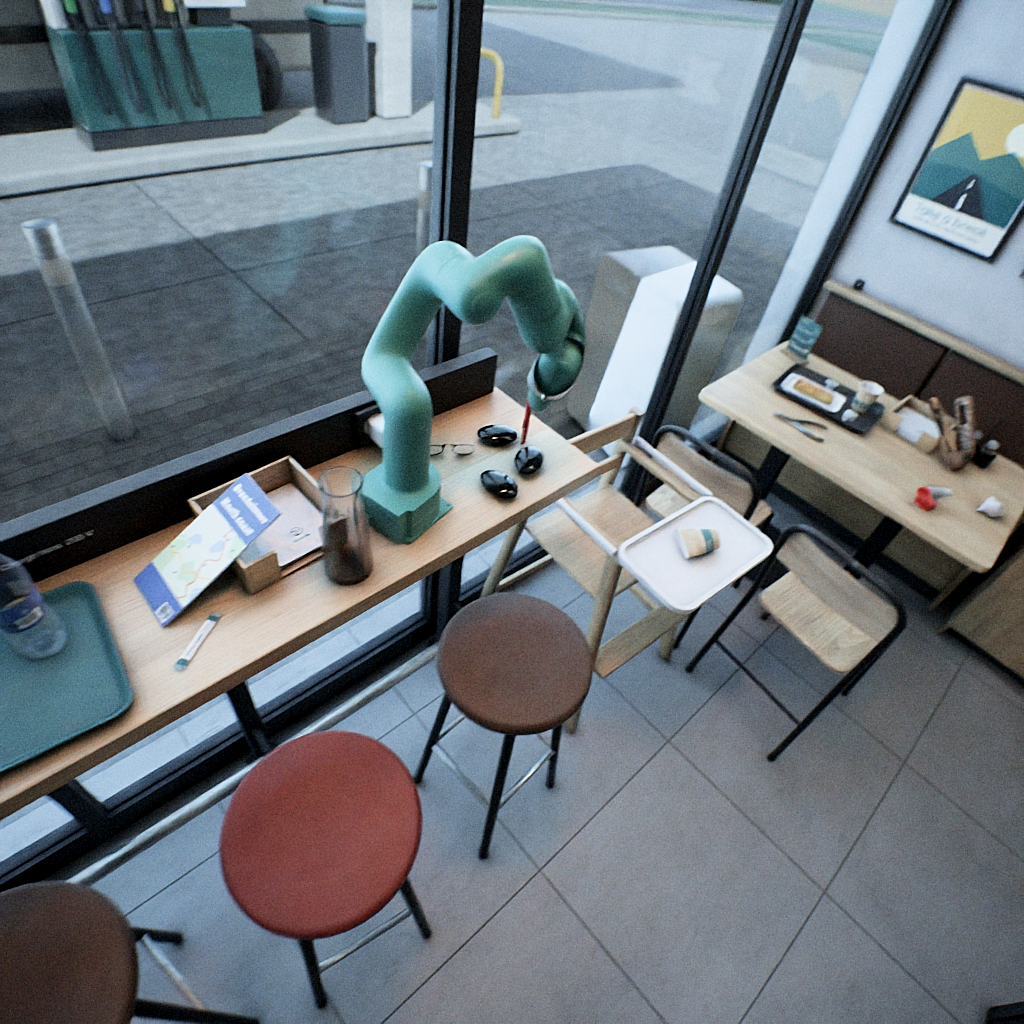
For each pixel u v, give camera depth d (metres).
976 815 1.910
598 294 2.720
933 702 2.203
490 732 1.945
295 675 2.005
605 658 1.820
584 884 1.661
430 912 1.574
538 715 1.202
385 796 1.059
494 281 0.855
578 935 1.573
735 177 1.756
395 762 1.107
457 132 1.039
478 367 1.347
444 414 1.358
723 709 2.094
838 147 2.457
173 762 1.670
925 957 1.606
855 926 1.648
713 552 1.560
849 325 2.669
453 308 0.874
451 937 1.539
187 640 0.899
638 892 1.661
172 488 1.003
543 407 1.151
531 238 0.870
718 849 1.763
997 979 1.578
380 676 2.039
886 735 2.087
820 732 2.069
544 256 0.872
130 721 0.804
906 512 1.808
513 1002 1.455
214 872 1.579
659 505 2.123
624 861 1.715
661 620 1.943
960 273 2.321
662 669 2.182
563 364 1.032
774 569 2.578
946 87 2.108
